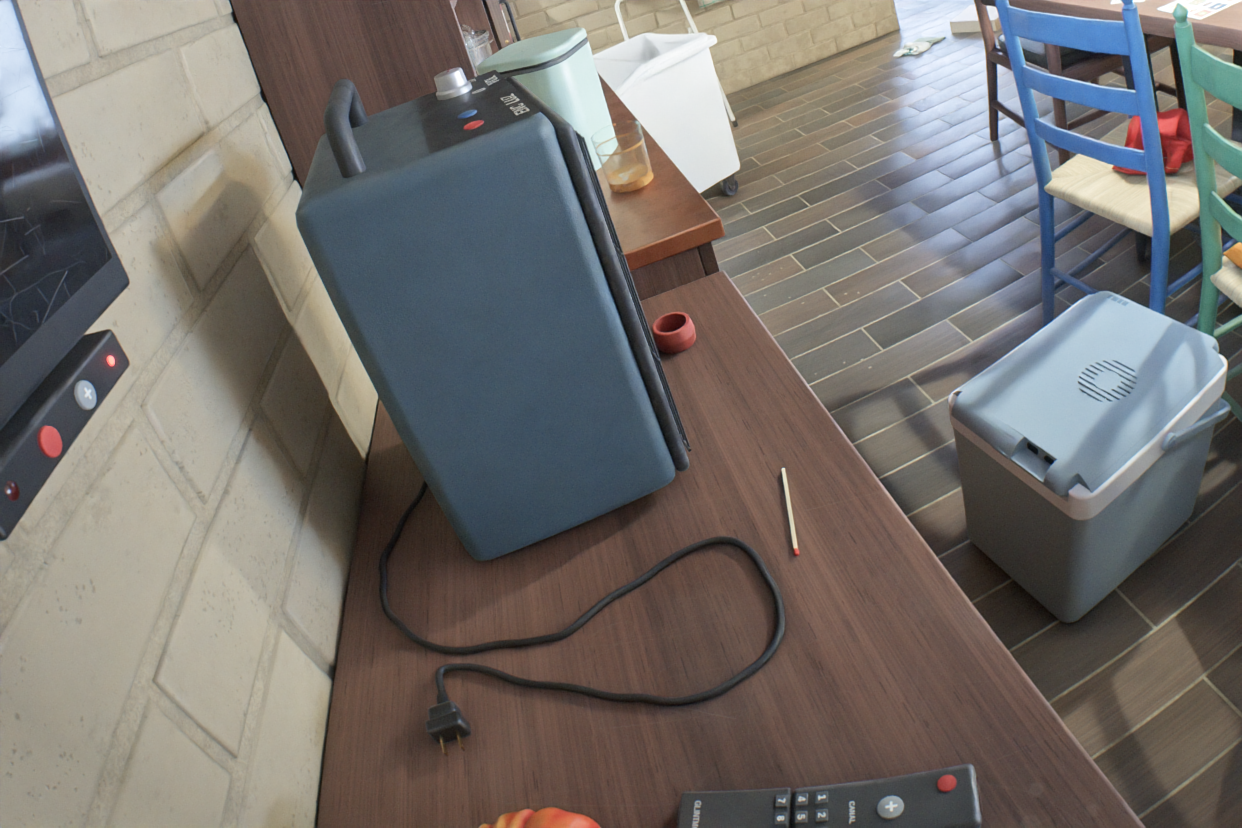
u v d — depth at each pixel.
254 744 0.309
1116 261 1.734
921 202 2.481
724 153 3.018
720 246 2.687
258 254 0.693
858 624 0.387
